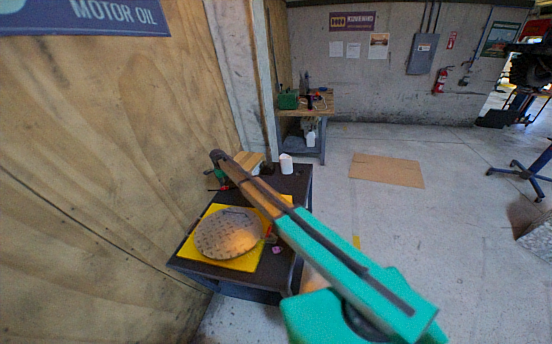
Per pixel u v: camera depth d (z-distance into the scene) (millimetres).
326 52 2953
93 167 512
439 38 2447
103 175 544
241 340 961
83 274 472
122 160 606
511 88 6547
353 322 358
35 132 369
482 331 849
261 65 1107
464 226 1504
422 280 1174
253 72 1206
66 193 442
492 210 1606
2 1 263
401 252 1384
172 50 754
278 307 1123
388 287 324
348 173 2330
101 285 520
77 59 429
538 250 1154
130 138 630
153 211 748
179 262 736
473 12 2103
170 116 807
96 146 517
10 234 326
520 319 852
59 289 407
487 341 802
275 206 550
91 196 509
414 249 1390
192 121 958
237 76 1243
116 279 572
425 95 3106
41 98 371
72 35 404
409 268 1263
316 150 2434
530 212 1515
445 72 2668
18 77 323
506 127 3222
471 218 1565
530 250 1207
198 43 908
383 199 1904
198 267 716
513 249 1244
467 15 2148
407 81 3012
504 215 1535
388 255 1376
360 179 2213
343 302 420
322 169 2442
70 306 426
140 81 636
